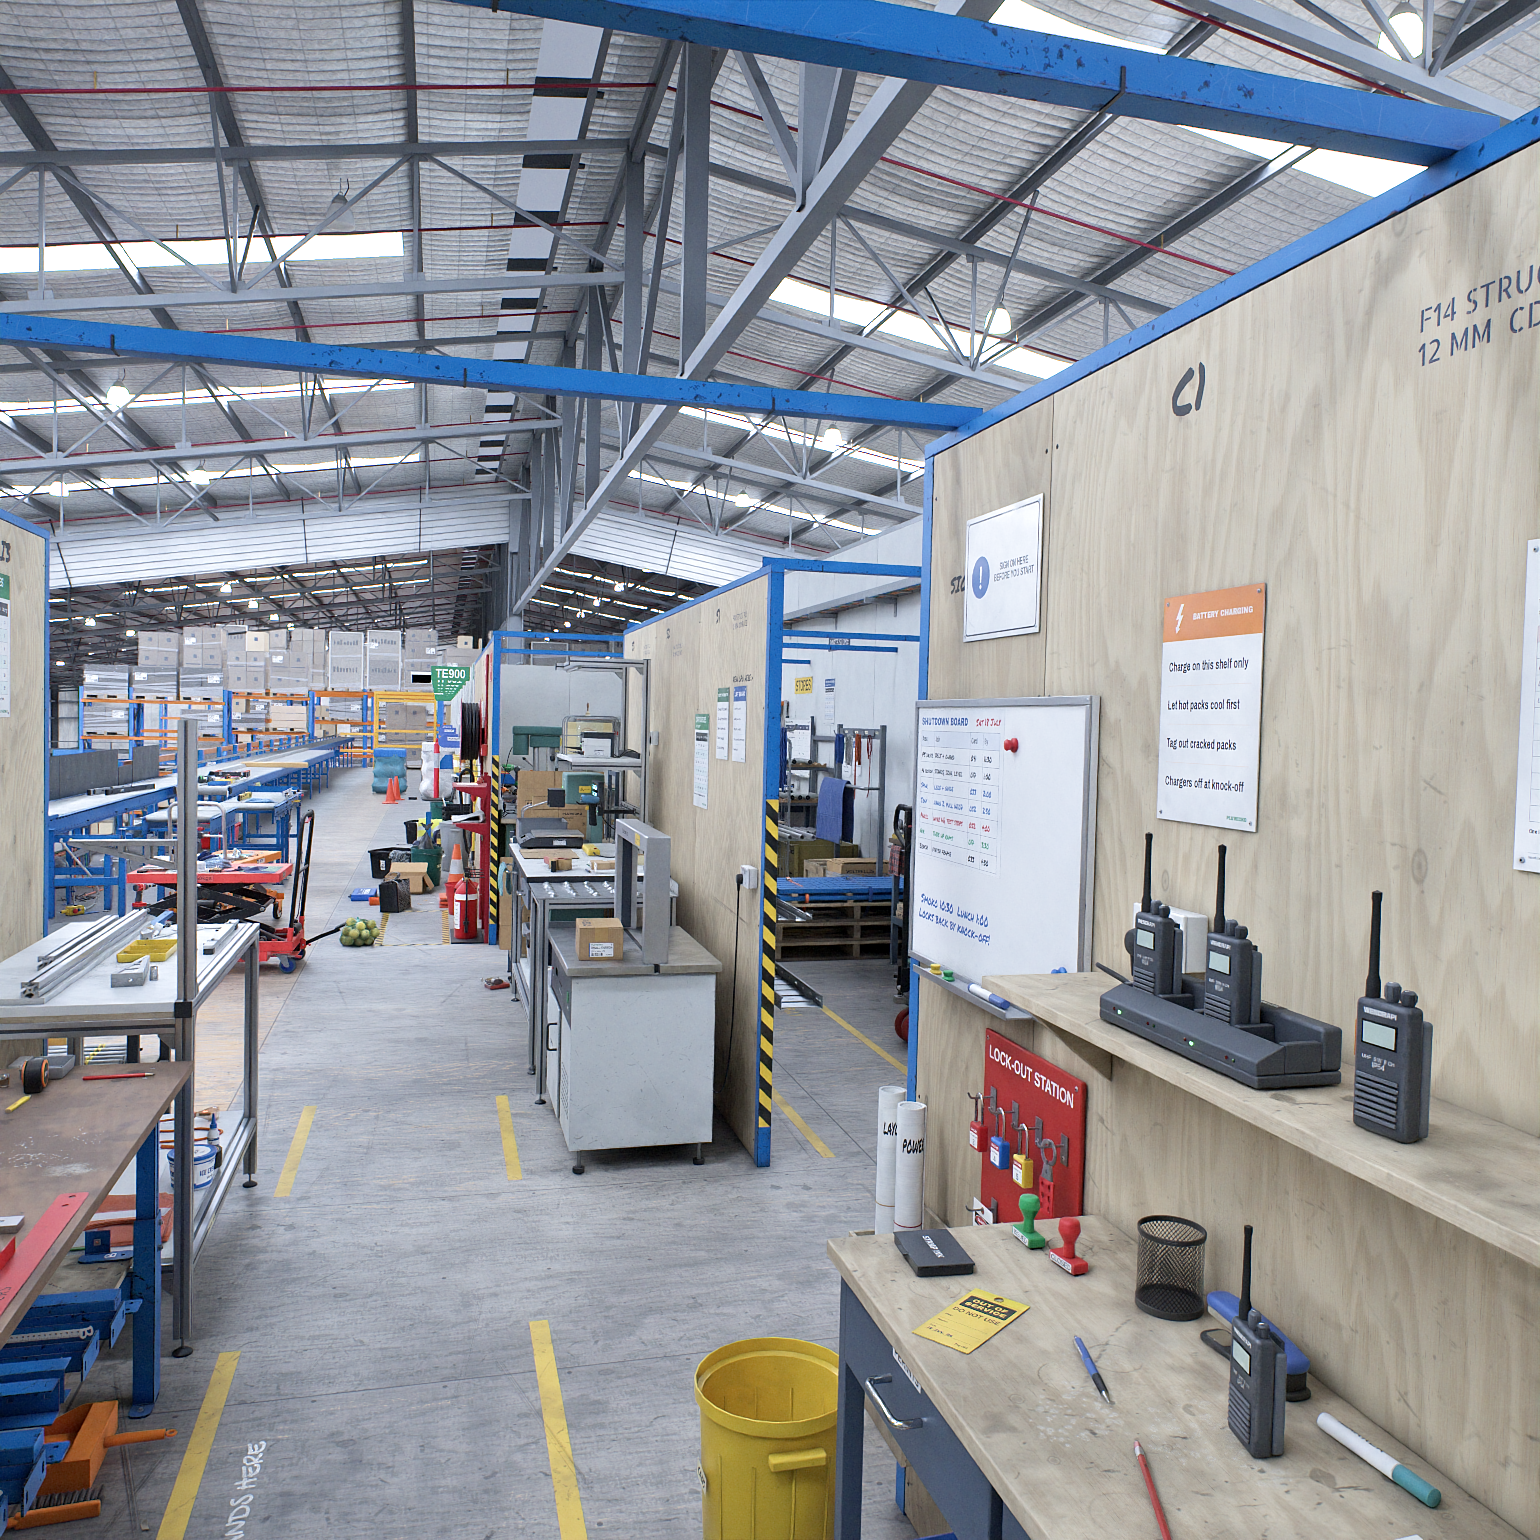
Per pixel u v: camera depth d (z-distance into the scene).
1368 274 1.320
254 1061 4.223
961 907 2.285
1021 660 2.095
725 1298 3.503
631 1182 4.363
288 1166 4.436
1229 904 1.536
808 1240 3.910
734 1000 4.663
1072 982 1.721
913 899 2.514
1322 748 1.379
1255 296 1.504
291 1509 2.531
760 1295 3.527
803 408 2.283
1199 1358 1.405
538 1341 3.235
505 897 7.812
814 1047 6.242
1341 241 1.361
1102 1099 1.821
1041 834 1.987
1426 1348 1.223
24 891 3.880
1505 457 1.147
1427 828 1.231
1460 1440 1.181
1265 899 1.470
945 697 2.407
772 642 4.473
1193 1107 1.603
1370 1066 1.097
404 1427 2.832
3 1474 2.051
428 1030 6.395
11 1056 3.783
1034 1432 1.249
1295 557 1.427
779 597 4.473
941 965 2.363
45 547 4.034
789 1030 6.576
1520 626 1.128
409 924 9.602
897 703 9.659
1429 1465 1.209
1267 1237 1.458
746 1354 2.423
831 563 4.655
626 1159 4.590
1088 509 1.885
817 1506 2.190
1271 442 1.471
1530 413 1.121
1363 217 1.327
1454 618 1.202
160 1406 2.893
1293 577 1.430
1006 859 2.108
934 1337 1.435
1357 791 1.325
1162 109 1.140
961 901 2.286
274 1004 6.880
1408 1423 1.244
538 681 13.538
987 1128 2.126
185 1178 3.102
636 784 7.421
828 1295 3.537
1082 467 1.904
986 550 2.226
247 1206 4.071
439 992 7.276
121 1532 2.448
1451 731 1.204
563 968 4.476
